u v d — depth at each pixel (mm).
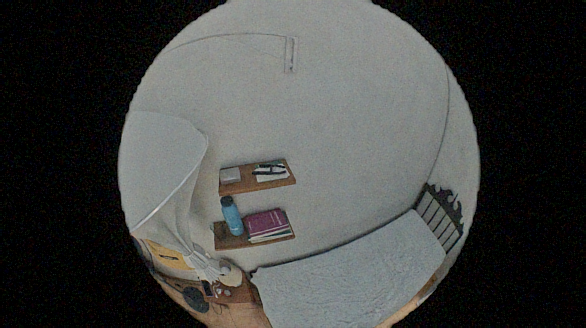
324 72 509
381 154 853
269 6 284
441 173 1218
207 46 316
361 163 830
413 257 1034
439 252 953
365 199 1046
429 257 963
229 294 743
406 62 555
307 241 1093
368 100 631
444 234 1081
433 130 974
